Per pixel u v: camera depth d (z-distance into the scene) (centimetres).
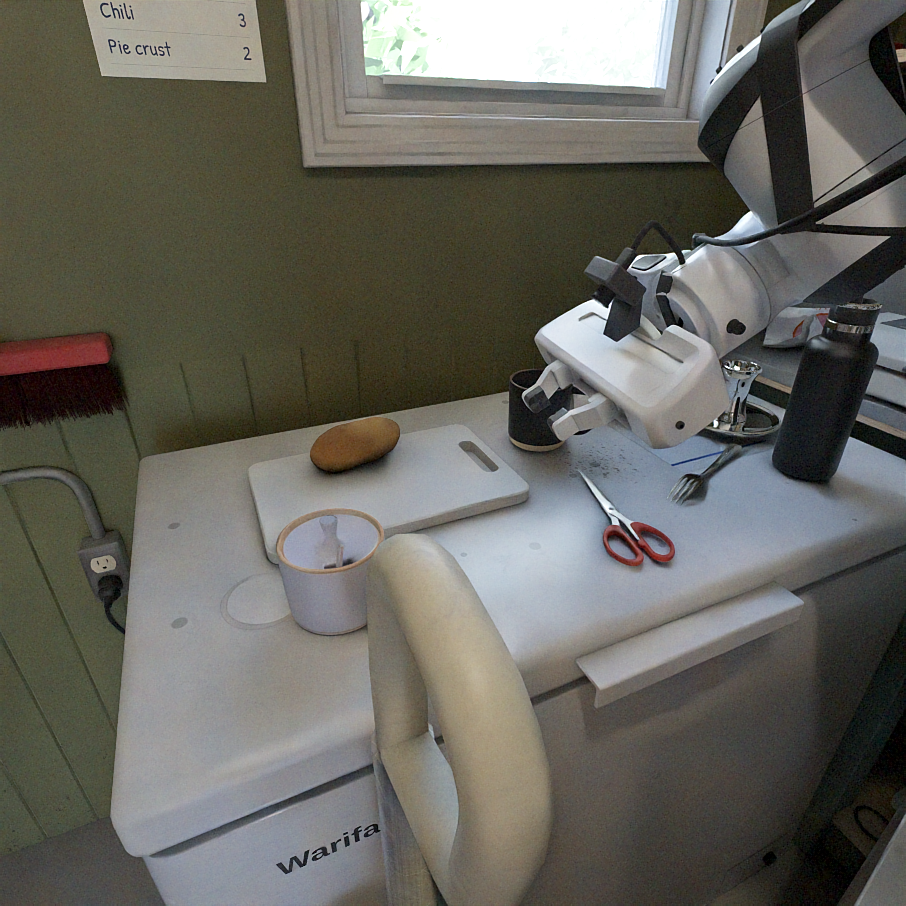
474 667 16.0
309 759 40.0
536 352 111.3
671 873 84.4
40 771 105.8
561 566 56.1
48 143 68.3
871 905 41.7
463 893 18.2
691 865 86.6
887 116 34.3
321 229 85.2
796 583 59.4
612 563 56.5
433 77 87.0
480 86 90.3
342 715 41.4
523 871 15.9
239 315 85.6
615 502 66.2
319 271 87.7
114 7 65.5
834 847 104.9
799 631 65.9
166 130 72.4
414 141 84.0
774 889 105.5
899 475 71.6
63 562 90.7
